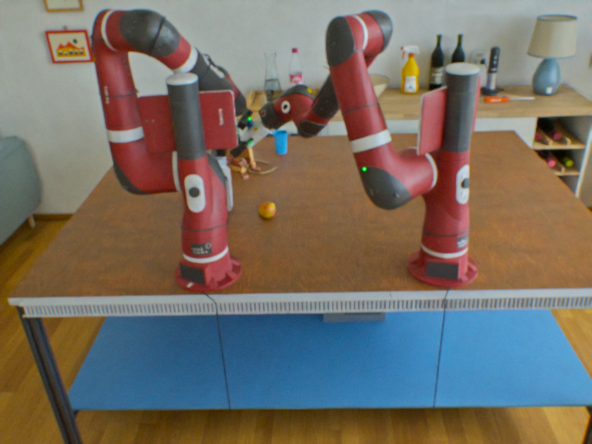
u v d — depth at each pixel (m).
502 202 2.048
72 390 2.022
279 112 1.876
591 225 1.876
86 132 3.403
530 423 2.091
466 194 1.534
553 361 2.045
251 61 3.139
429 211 1.588
